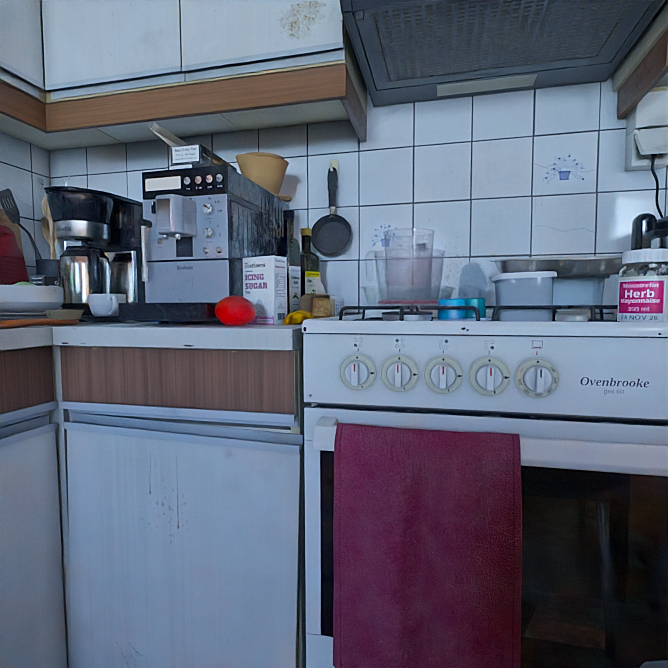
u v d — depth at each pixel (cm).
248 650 82.0
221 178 89.8
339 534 66.8
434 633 64.2
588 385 63.5
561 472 64.8
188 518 83.3
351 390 71.8
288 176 134.3
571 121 115.5
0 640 78.1
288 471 77.9
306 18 97.9
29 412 82.4
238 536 81.0
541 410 65.2
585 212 116.0
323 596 75.0
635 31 92.2
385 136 126.8
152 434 83.2
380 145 127.3
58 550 89.8
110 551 88.0
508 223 120.6
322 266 133.6
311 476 73.9
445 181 123.8
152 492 84.8
